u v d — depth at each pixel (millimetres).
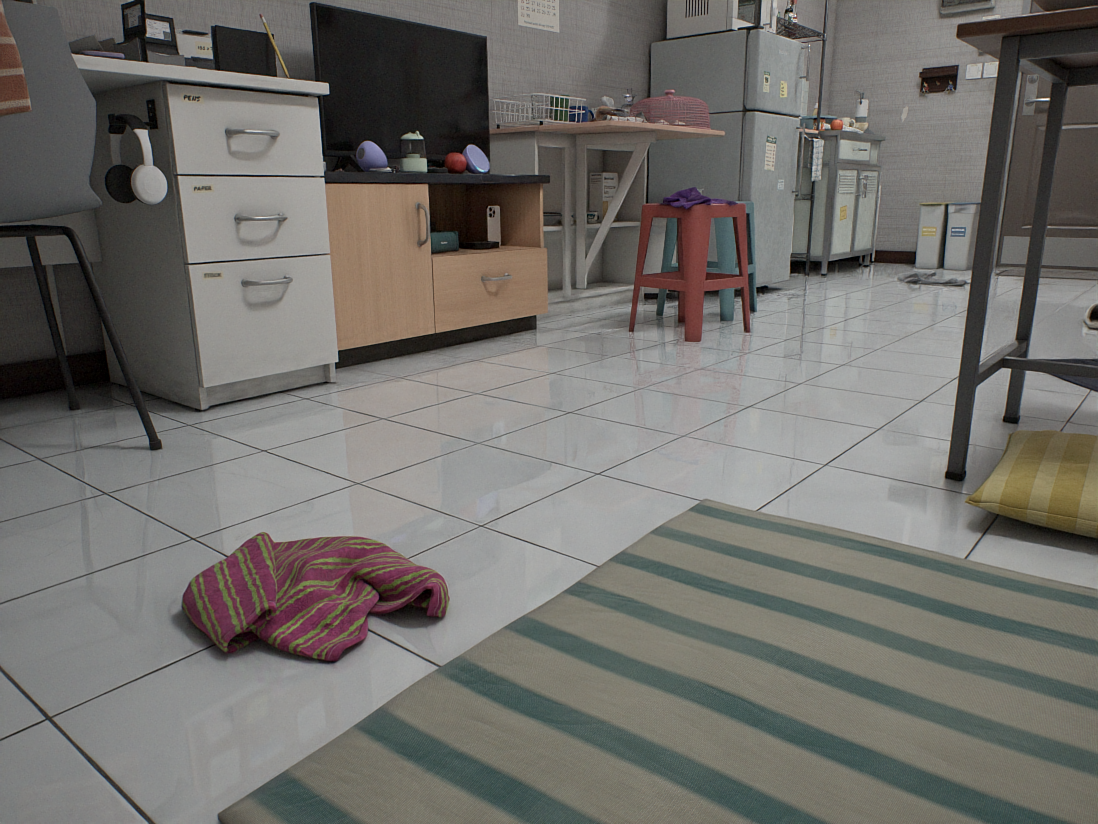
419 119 2687
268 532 1212
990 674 835
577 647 886
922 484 1387
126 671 860
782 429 1714
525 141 3050
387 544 1167
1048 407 1868
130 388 1590
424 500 1334
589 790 677
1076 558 1104
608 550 1141
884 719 765
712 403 1929
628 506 1301
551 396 2009
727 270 3126
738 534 1174
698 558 1099
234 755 730
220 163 1805
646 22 3867
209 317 1843
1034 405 1886
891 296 3843
